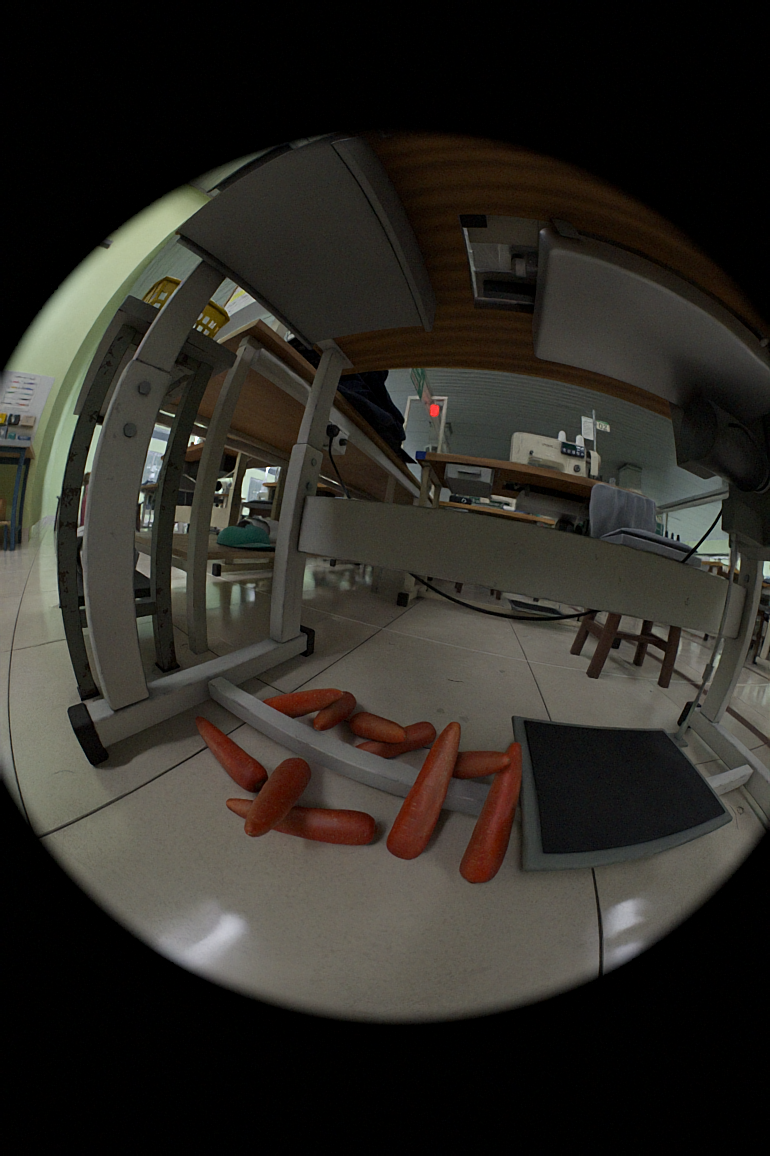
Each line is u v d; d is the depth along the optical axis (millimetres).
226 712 325
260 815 127
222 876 89
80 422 128
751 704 261
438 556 410
